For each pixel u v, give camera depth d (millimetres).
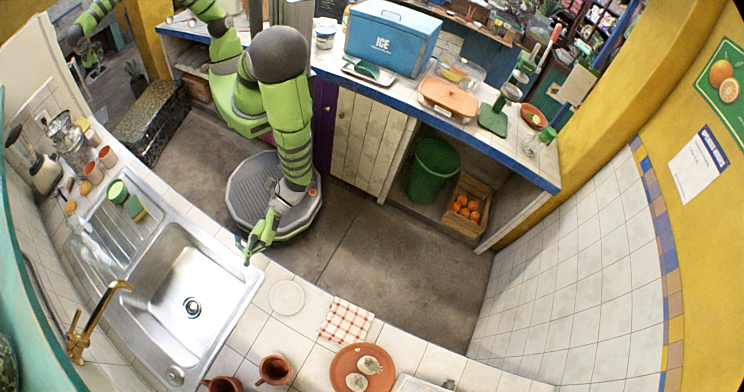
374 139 1505
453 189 1937
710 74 266
